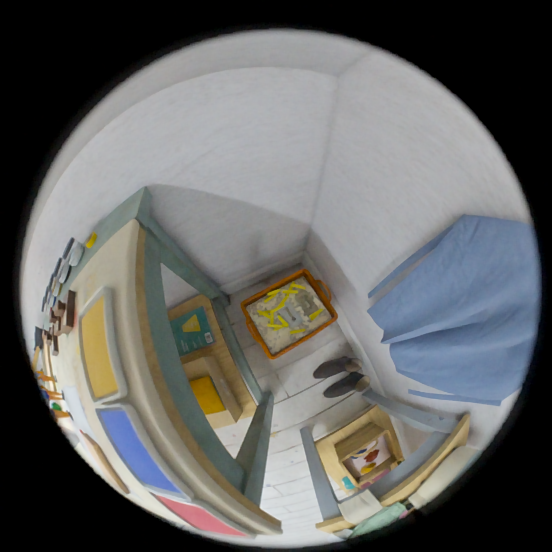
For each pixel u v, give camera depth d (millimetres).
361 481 304
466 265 152
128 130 93
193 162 281
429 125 82
